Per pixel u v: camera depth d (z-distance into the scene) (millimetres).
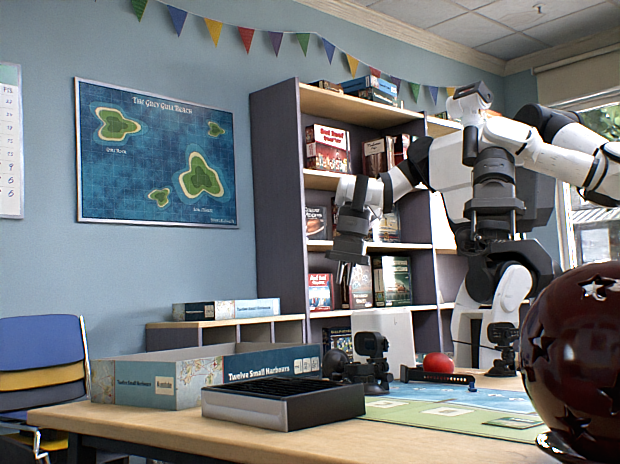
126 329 3088
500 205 1470
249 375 1400
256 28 3850
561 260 5356
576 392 687
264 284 3593
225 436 1001
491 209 1481
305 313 3371
